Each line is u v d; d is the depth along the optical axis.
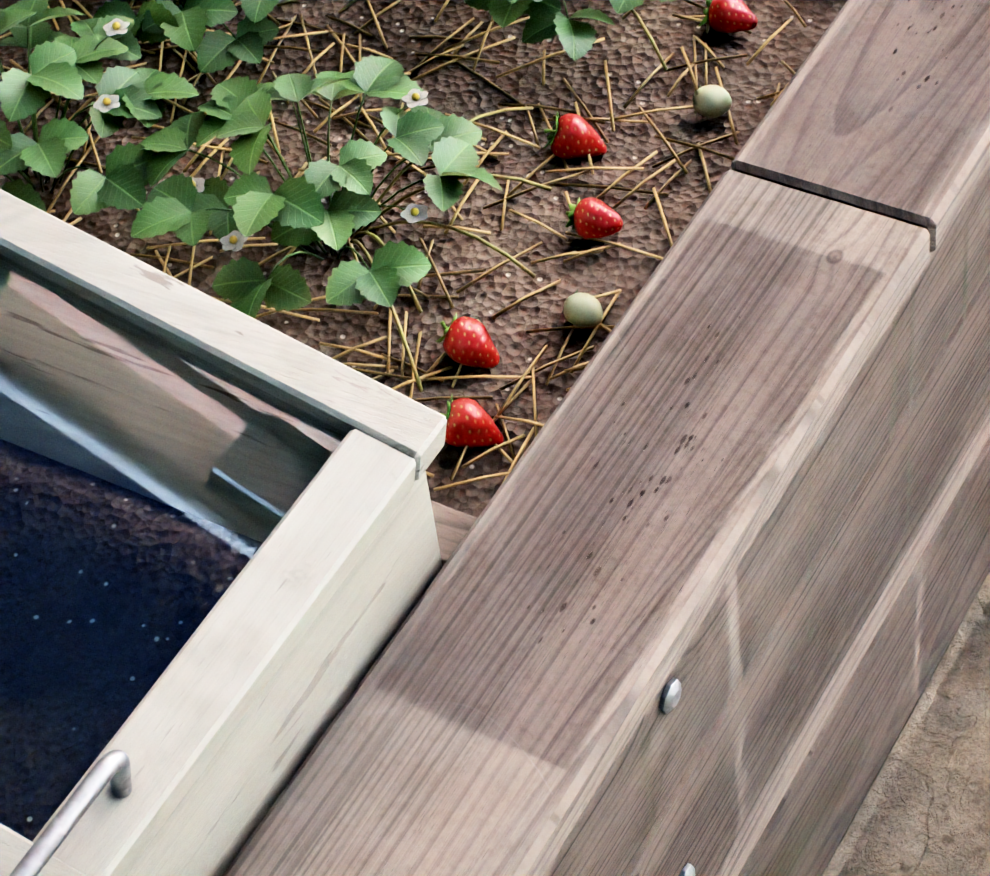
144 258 1.712
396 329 1.651
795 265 1.569
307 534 1.307
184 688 1.249
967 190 1.623
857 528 1.766
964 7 1.714
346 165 1.618
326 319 1.664
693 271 1.574
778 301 1.550
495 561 1.437
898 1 1.725
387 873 1.307
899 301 1.568
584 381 1.521
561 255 1.665
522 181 1.669
